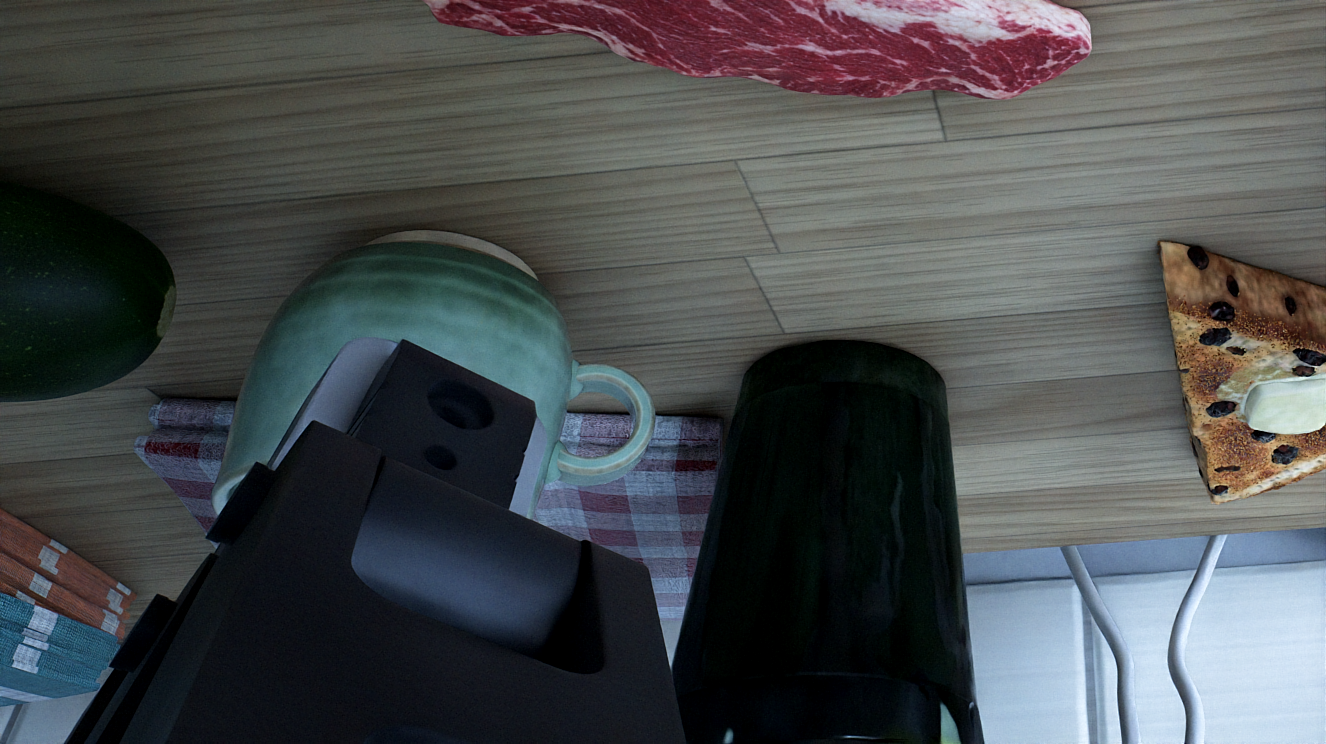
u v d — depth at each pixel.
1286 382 0.369
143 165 0.305
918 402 0.377
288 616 0.060
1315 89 0.300
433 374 0.121
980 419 0.425
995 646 0.524
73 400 0.392
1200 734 0.410
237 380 0.386
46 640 0.456
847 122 0.303
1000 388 0.409
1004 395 0.413
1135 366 0.401
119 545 0.478
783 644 0.315
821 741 0.297
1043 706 0.508
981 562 0.556
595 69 0.285
